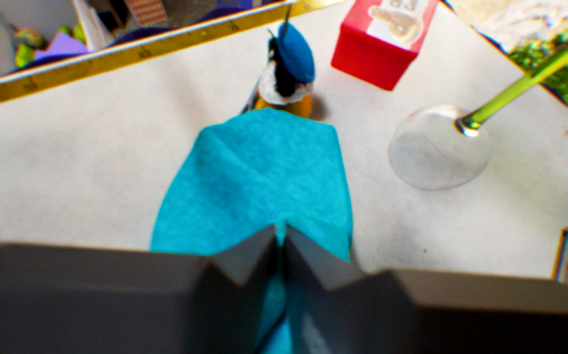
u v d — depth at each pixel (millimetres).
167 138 201
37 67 237
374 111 234
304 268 60
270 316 119
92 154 189
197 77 230
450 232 190
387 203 195
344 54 233
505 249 189
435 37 291
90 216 169
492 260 184
